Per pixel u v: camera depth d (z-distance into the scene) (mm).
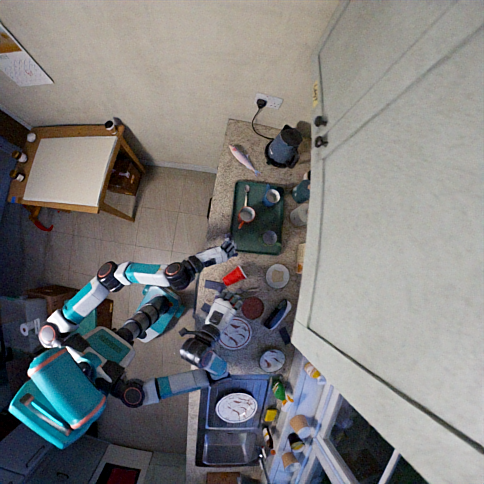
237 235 1040
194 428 929
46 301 1206
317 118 443
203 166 1832
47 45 447
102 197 1100
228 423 971
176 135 1318
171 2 387
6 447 876
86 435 1485
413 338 173
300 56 587
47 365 315
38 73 561
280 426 966
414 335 173
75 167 1035
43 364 309
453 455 80
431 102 161
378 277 257
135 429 1621
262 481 926
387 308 227
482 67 94
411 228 206
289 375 1046
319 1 354
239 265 1040
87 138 1056
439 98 149
